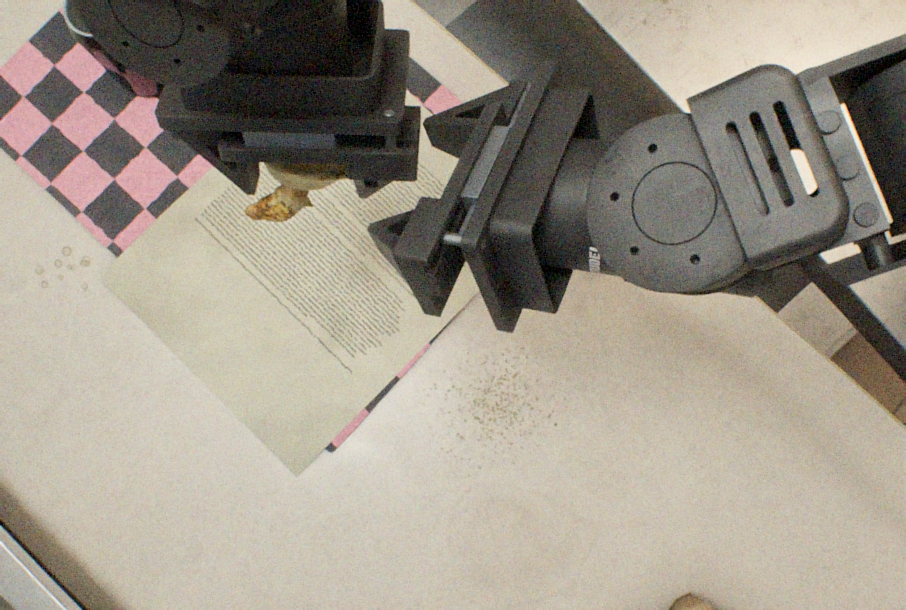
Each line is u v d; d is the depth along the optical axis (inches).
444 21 60.30
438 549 26.89
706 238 9.69
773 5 29.54
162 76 10.48
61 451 27.28
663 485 27.15
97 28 10.16
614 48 29.85
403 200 28.21
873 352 63.20
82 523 26.99
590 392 27.53
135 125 28.57
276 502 27.08
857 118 11.49
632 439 27.34
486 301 13.47
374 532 26.96
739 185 9.21
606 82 55.55
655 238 9.96
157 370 27.62
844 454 27.28
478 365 27.65
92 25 10.14
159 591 26.72
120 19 9.93
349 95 12.92
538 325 27.82
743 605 26.67
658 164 9.91
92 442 27.32
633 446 27.31
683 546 26.91
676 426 27.39
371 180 14.16
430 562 26.84
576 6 29.93
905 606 26.64
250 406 27.39
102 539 26.92
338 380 27.43
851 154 10.46
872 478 27.18
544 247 13.18
